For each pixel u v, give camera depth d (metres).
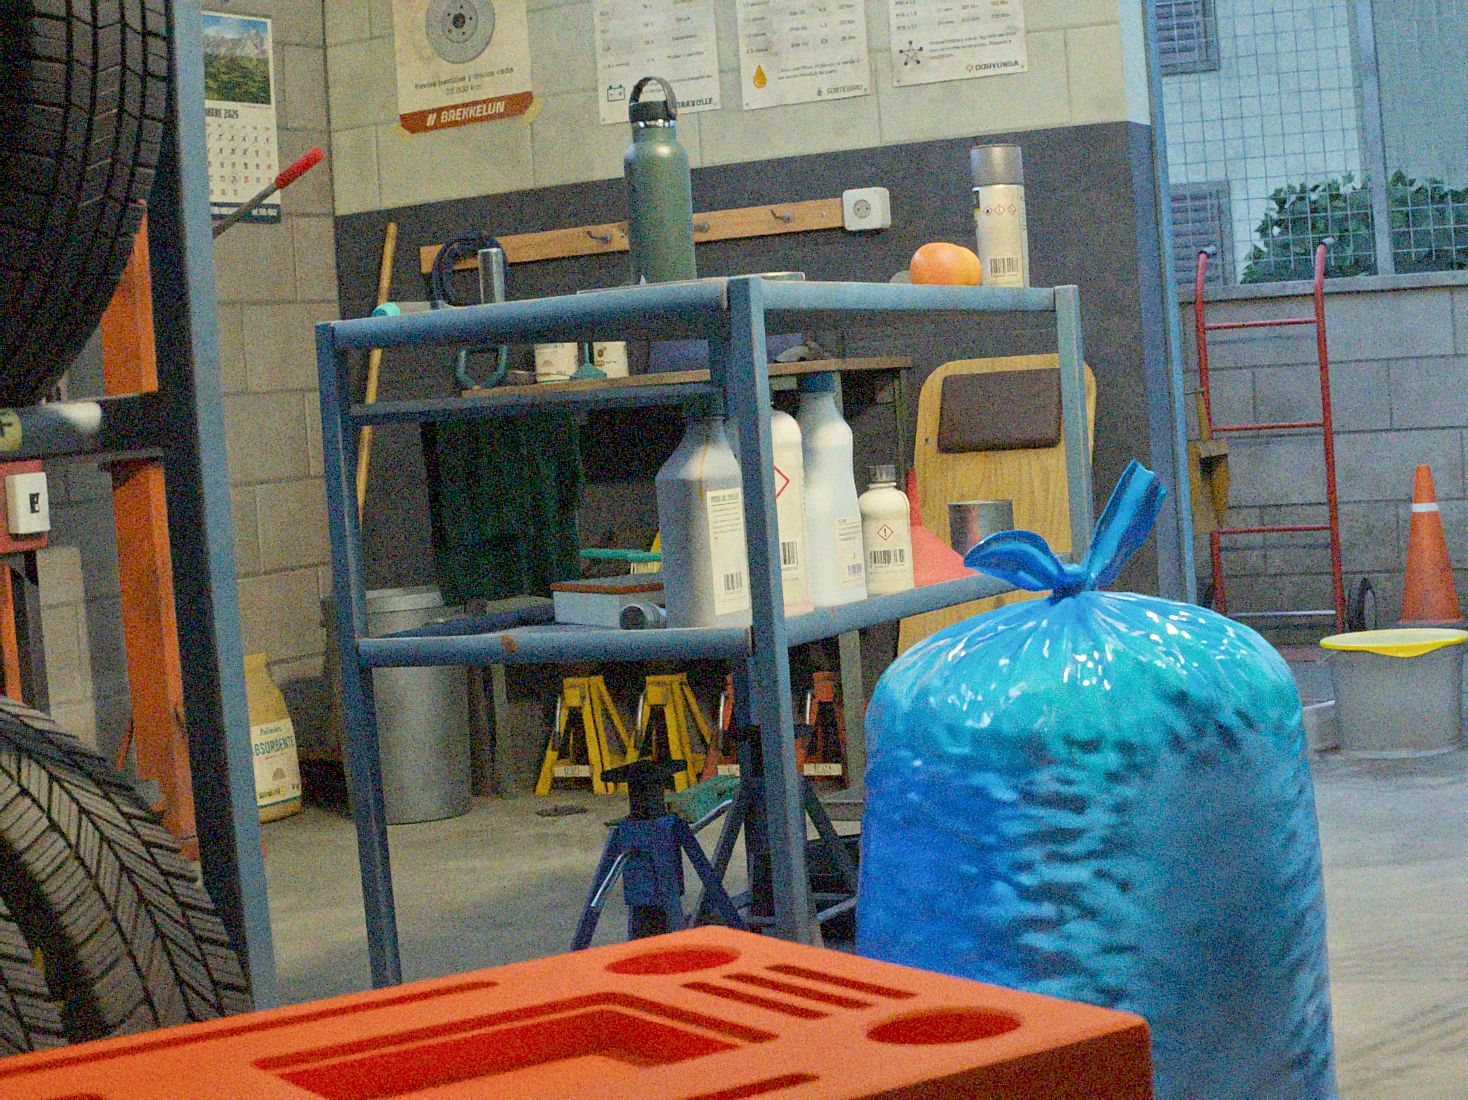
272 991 1.846
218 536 1.802
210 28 5.603
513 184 5.840
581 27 5.721
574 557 3.295
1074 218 5.317
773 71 5.541
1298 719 2.568
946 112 5.400
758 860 3.112
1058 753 2.397
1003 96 5.345
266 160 5.798
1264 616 7.558
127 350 4.959
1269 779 2.516
